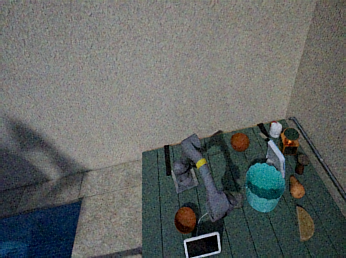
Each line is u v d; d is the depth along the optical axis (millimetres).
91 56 1075
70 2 920
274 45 1131
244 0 980
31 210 1509
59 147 1441
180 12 986
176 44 1078
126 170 1536
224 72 1203
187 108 1337
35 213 1593
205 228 1086
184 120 1396
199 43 1085
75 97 1213
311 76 1126
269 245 983
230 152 1337
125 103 1270
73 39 1016
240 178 1216
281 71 1234
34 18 945
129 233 1248
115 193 1435
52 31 985
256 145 1331
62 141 1410
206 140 1434
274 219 1047
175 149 1439
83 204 1432
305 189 1106
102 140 1438
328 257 912
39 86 1150
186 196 1214
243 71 1210
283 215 1050
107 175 1542
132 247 1196
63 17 953
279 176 1067
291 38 1115
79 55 1066
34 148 1425
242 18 1029
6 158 1458
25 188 1621
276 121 1415
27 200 1547
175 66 1152
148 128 1410
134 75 1162
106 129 1381
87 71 1122
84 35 1009
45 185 1600
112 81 1172
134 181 1464
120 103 1267
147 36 1039
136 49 1074
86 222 1347
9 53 1028
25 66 1075
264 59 1176
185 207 1119
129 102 1268
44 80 1131
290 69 1231
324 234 967
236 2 982
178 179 1245
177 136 1481
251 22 1045
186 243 963
